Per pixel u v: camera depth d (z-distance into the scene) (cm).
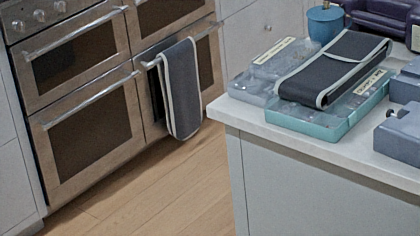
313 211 175.3
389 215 160.2
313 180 170.7
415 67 173.6
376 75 175.4
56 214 303.1
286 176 176.1
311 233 179.2
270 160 177.3
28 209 281.8
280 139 168.3
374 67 178.0
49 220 300.3
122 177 320.0
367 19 196.4
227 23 340.9
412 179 148.9
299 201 177.0
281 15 370.6
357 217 166.7
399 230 160.2
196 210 296.7
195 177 315.0
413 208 155.0
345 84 169.1
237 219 195.7
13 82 261.6
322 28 189.1
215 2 330.8
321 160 166.3
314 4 390.3
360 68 172.7
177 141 339.1
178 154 330.4
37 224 294.0
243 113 175.5
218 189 306.6
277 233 187.6
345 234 171.7
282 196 180.2
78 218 299.6
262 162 179.5
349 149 159.4
